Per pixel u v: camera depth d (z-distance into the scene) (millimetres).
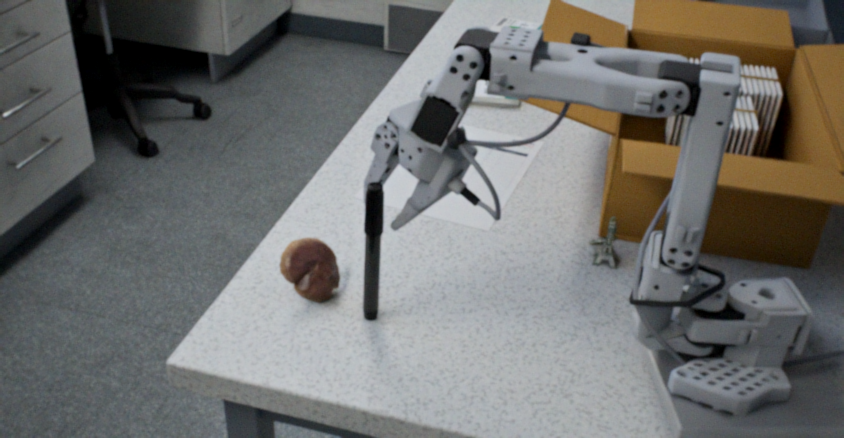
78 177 2453
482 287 785
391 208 891
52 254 2235
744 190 698
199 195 2505
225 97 3056
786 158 979
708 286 652
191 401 1822
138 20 3092
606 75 556
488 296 775
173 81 3149
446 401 663
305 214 874
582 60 576
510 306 764
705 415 642
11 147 2066
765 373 657
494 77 573
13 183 2096
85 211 2410
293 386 669
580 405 666
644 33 1044
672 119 993
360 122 1051
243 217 2419
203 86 3125
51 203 2357
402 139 629
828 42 1350
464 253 829
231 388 681
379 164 669
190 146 2747
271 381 673
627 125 1062
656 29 1048
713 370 661
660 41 1045
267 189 2549
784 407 652
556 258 829
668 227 598
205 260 2242
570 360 708
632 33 1047
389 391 669
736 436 637
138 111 2936
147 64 3266
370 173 678
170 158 2678
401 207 892
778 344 651
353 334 724
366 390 669
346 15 3488
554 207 906
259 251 817
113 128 2826
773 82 980
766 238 823
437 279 793
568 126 1066
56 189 2262
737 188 698
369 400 660
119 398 1821
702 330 646
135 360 1919
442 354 708
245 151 2736
